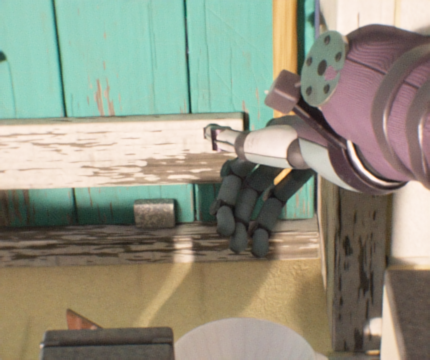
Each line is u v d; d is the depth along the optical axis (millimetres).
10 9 1178
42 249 1288
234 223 964
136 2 1174
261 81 1215
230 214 969
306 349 993
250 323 1025
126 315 1224
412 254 1107
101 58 1203
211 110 1231
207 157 1236
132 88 1219
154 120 1221
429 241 1100
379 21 999
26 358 1173
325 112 756
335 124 752
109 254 1291
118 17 1182
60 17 1182
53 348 784
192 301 1240
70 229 1300
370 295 1131
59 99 1225
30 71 1210
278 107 806
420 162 658
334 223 1095
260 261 1295
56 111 1232
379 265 1115
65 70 1209
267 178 985
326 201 1177
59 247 1287
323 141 874
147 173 1246
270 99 802
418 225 1092
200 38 1192
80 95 1223
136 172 1245
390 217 1090
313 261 1292
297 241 1283
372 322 1146
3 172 1245
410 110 657
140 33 1190
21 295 1259
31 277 1285
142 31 1189
